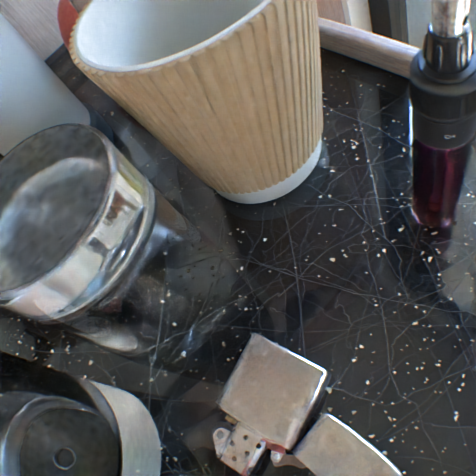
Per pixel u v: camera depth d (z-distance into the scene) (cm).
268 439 15.9
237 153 17.7
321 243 20.3
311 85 17.2
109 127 30.2
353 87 24.1
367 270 18.8
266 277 20.5
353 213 20.4
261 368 17.2
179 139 17.0
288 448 15.5
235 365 19.0
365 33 23.3
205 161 18.5
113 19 18.4
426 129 13.2
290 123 17.4
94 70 14.3
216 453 17.5
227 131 16.3
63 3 28.6
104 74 14.0
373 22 45.8
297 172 21.2
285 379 16.7
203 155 17.9
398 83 23.0
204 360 19.7
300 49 14.8
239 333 19.7
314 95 18.2
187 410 18.9
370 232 19.6
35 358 23.5
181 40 21.4
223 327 20.1
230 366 19.1
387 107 22.6
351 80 24.4
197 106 14.7
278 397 16.4
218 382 18.9
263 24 12.7
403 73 22.6
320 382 16.2
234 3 20.2
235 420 17.2
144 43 20.1
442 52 10.7
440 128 12.7
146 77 13.2
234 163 18.4
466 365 15.5
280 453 15.8
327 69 25.5
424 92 11.8
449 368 15.7
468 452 14.1
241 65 13.6
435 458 14.4
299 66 15.5
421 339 16.7
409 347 16.7
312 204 21.5
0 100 22.1
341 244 19.8
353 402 16.5
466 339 16.0
